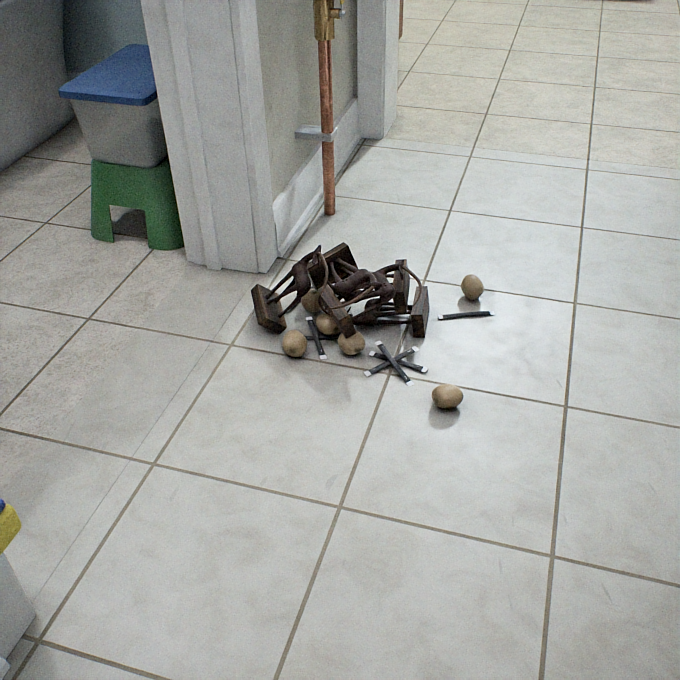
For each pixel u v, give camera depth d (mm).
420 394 1265
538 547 1021
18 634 923
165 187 1585
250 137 1370
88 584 989
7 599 889
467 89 2371
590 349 1350
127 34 2127
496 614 944
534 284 1515
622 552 1012
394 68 2073
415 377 1299
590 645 909
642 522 1050
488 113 2215
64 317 1456
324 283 1310
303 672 890
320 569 1000
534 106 2251
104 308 1477
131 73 1540
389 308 1439
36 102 2037
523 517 1061
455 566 1000
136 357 1355
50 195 1858
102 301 1496
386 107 2060
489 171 1916
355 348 1328
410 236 1671
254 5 1278
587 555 1010
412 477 1123
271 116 1489
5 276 1574
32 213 1787
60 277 1567
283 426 1212
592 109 2224
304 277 1350
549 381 1285
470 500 1087
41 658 909
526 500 1085
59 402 1266
